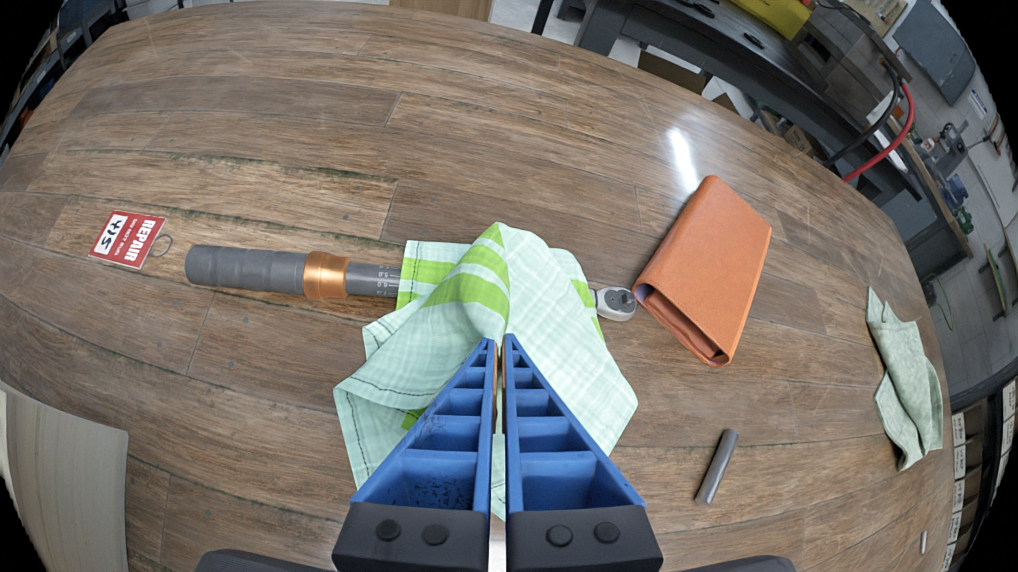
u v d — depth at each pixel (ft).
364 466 0.580
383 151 0.898
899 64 1.275
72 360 0.468
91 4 1.423
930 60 2.881
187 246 0.660
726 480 0.720
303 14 1.161
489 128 1.027
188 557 0.416
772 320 0.981
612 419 0.668
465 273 0.557
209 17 1.071
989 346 2.506
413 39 1.186
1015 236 1.661
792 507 0.722
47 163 0.597
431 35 1.225
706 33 1.487
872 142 1.750
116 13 3.224
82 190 0.620
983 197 2.617
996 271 2.189
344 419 0.606
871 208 1.809
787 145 1.665
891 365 1.033
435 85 1.072
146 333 0.559
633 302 0.819
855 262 1.349
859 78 1.608
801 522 0.707
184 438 0.508
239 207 0.733
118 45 0.906
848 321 1.119
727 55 1.666
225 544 0.453
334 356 0.654
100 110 0.740
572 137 1.100
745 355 0.892
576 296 0.716
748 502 0.706
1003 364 2.014
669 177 1.141
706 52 1.688
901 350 1.054
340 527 0.527
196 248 0.569
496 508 0.595
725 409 0.802
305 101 0.925
